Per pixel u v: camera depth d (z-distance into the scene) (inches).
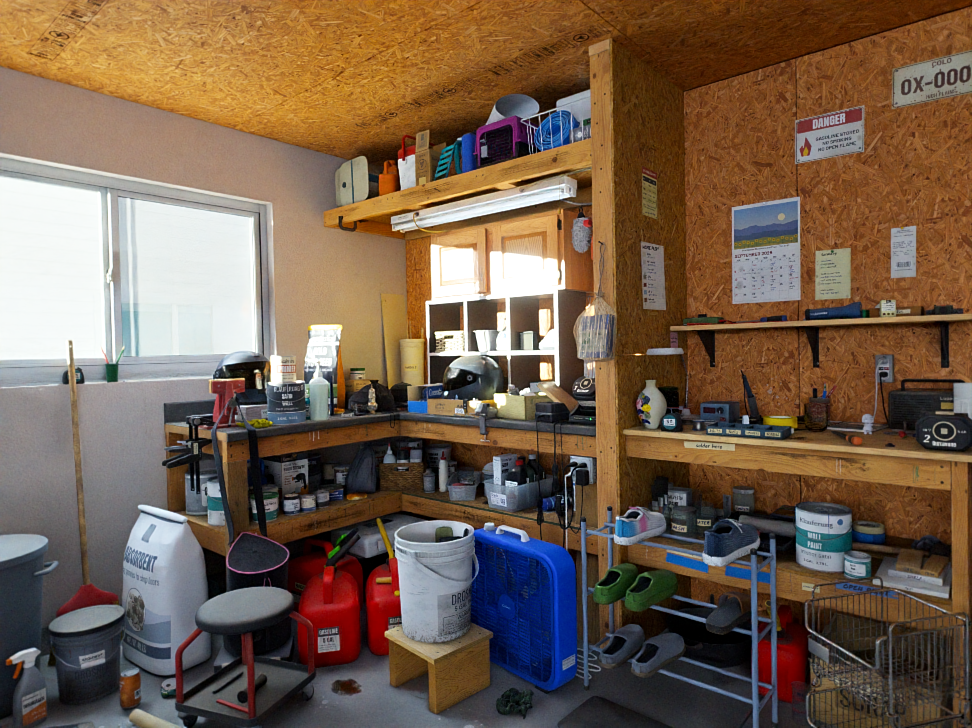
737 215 107.25
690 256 112.96
